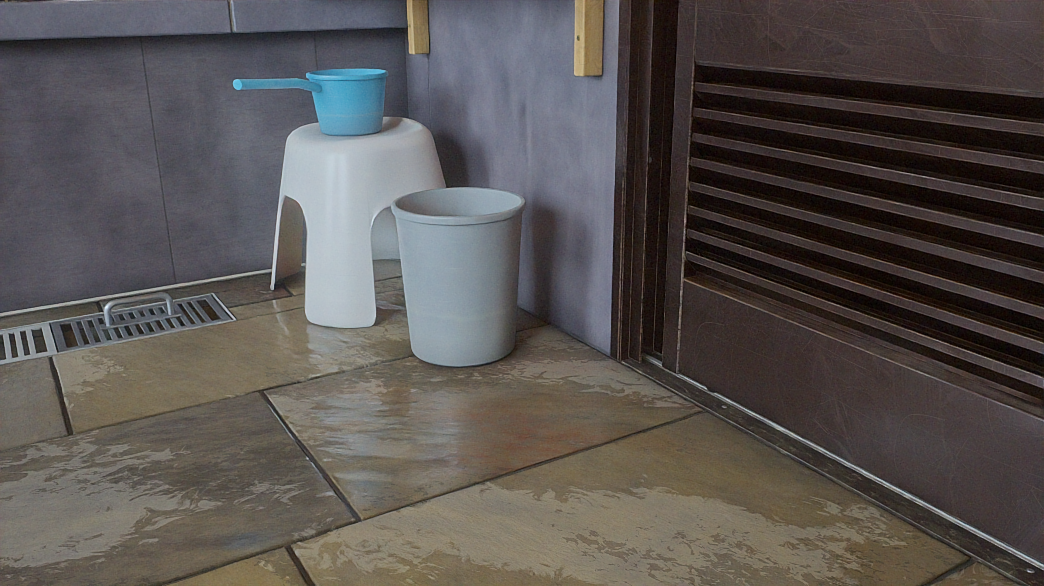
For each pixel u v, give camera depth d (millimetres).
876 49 860
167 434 1083
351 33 1661
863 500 933
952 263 840
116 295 1566
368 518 914
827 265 986
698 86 1083
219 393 1194
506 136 1451
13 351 1431
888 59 850
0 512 924
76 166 1480
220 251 1645
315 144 1415
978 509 853
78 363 1294
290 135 1510
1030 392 806
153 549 862
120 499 946
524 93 1380
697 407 1143
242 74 1579
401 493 956
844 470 986
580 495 947
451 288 1216
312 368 1270
